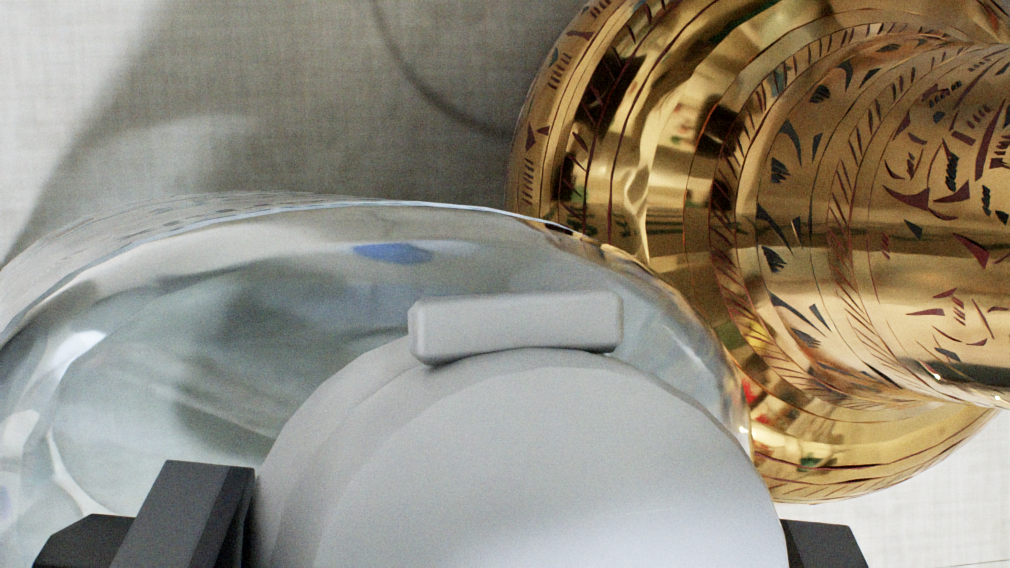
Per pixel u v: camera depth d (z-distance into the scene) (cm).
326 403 13.3
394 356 13.4
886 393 23.0
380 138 29.0
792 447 25.3
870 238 20.4
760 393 24.6
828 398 24.3
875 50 23.0
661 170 24.2
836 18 24.3
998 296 18.2
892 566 32.1
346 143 28.9
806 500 26.5
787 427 25.0
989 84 19.5
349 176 29.0
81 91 27.7
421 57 29.1
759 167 23.0
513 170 26.1
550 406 12.0
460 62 29.3
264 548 12.8
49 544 13.5
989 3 26.0
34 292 18.5
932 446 26.1
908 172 19.9
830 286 21.6
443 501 11.8
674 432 12.2
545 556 12.0
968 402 21.5
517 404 11.9
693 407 12.3
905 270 19.8
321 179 28.8
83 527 13.8
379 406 12.3
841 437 25.2
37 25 27.5
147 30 27.9
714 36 24.5
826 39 23.9
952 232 18.8
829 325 22.0
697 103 24.1
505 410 11.9
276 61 28.5
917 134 20.0
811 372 23.7
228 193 25.2
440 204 21.0
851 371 22.7
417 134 29.2
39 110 27.6
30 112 27.5
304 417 13.6
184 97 28.2
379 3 28.9
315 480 12.2
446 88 29.3
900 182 20.0
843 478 26.0
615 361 12.5
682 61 24.4
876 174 20.5
